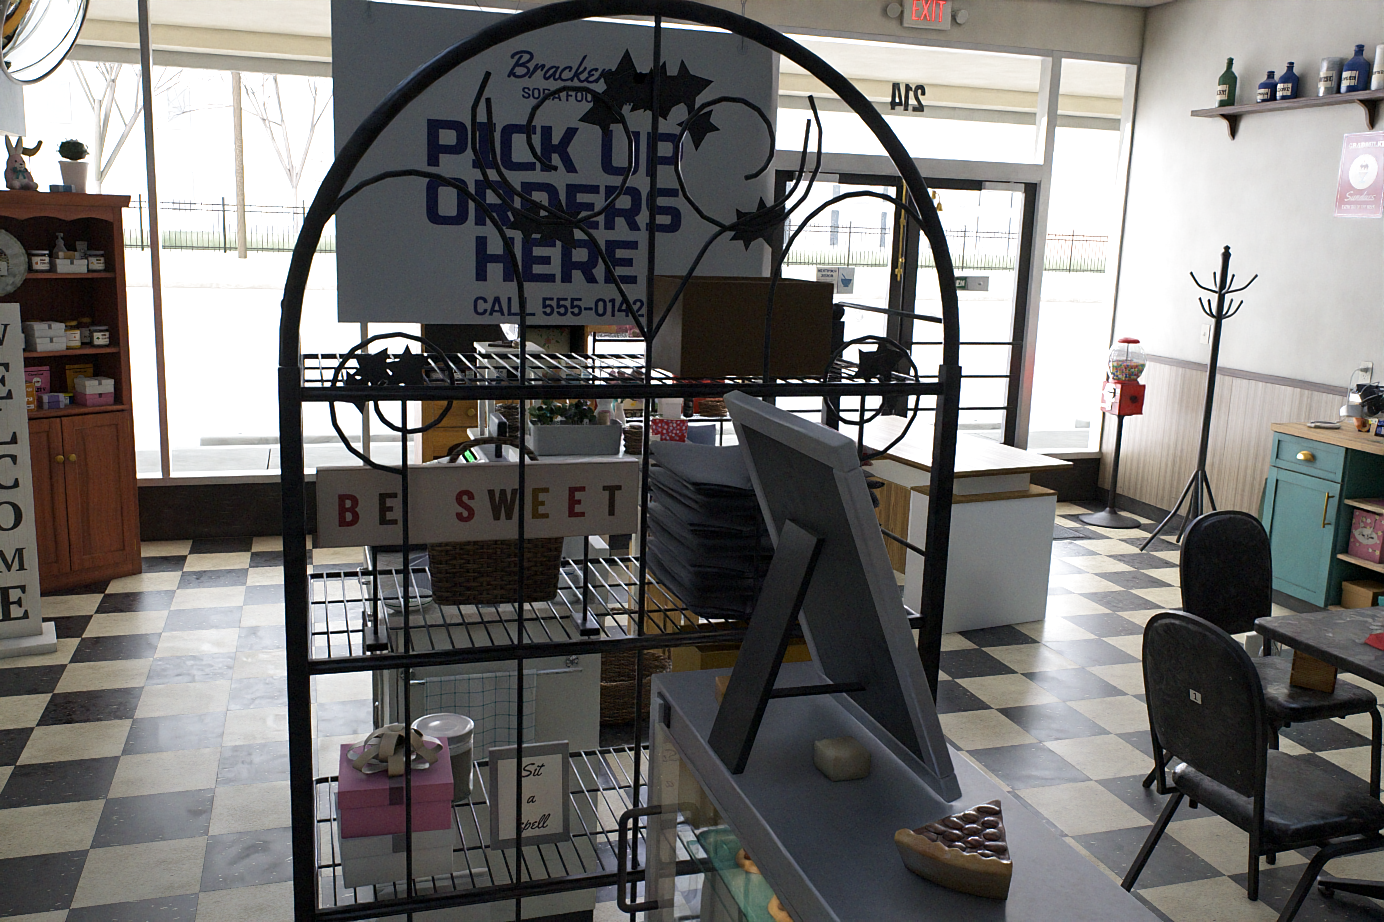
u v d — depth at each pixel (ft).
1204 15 23.329
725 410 22.492
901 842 2.862
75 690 14.431
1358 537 18.072
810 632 3.908
